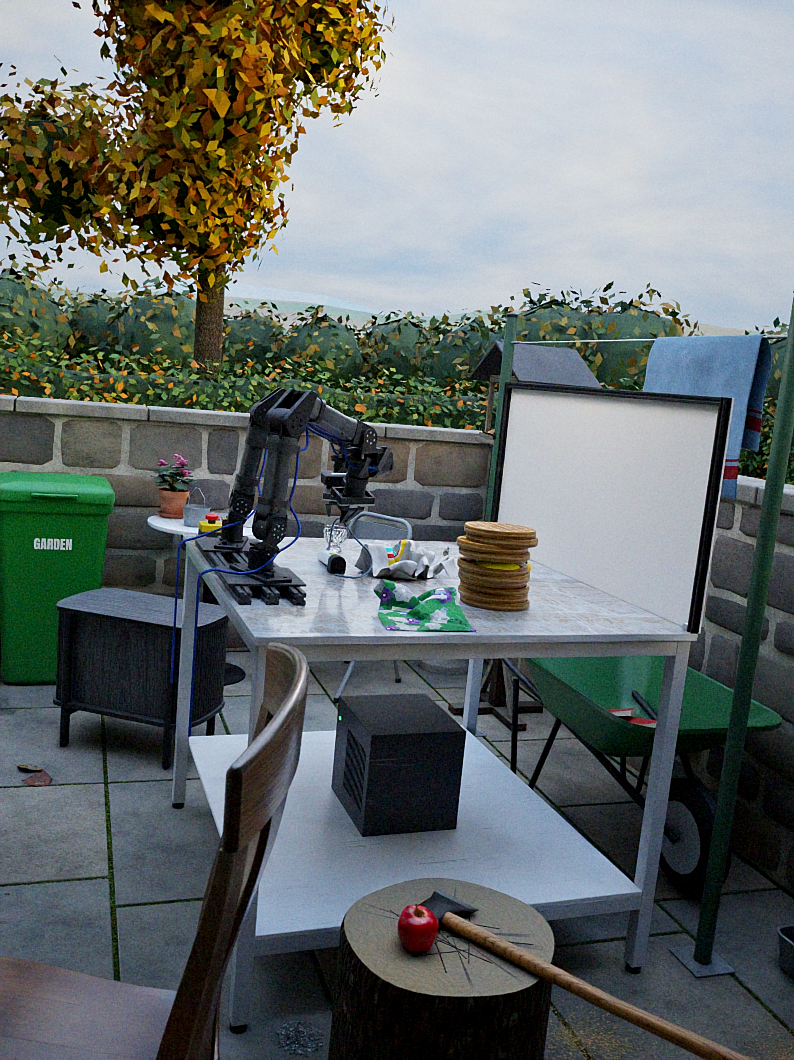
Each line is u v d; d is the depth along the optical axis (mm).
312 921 2093
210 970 1049
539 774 3275
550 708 3225
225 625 3505
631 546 2527
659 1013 2247
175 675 3290
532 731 4042
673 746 2303
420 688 4478
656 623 2322
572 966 2401
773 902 2805
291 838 2457
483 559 2246
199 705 3374
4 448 4304
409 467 4923
